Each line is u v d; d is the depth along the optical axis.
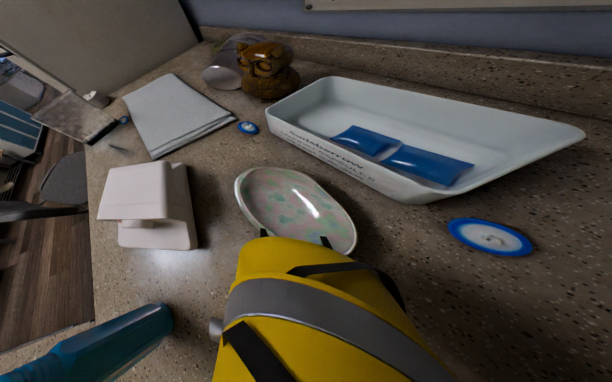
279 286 0.083
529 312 0.126
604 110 0.161
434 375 0.057
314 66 0.360
